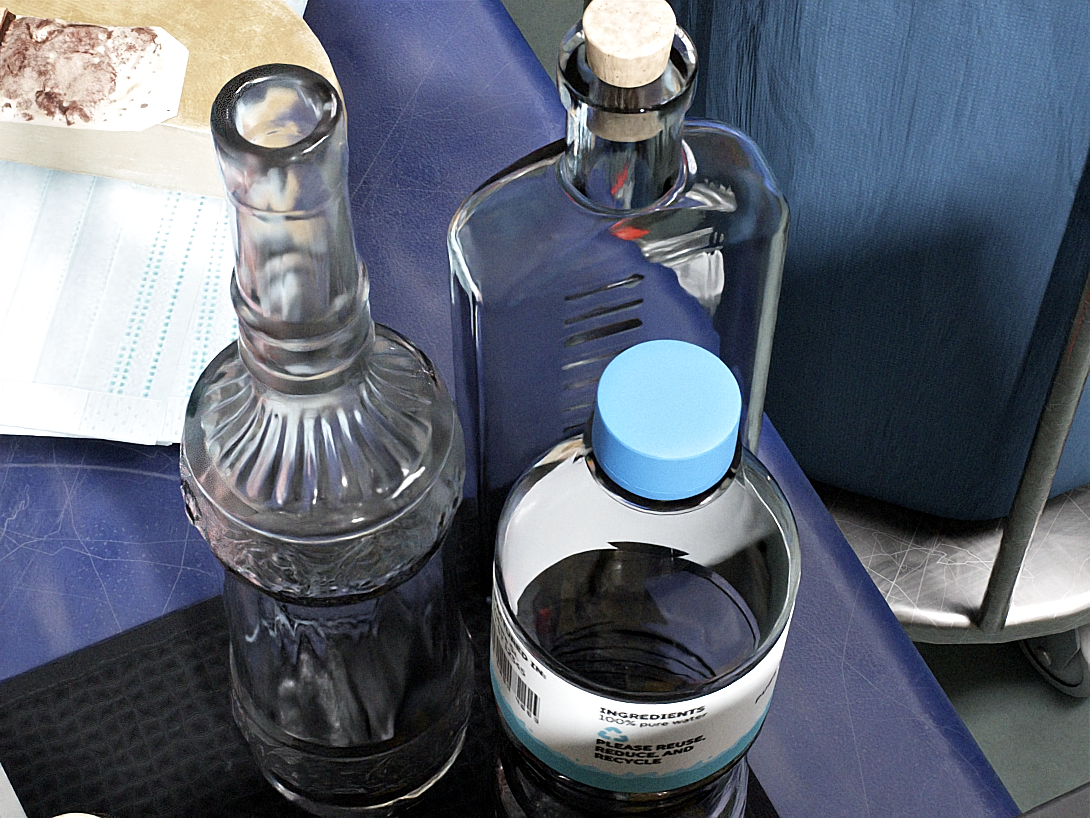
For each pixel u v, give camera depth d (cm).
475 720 63.4
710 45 117.6
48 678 64.0
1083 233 113.1
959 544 140.9
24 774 62.5
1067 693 151.7
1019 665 154.1
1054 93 105.4
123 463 68.0
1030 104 106.3
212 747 63.0
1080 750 150.9
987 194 111.9
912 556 140.4
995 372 123.7
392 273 71.6
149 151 70.2
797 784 62.8
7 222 70.9
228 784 62.4
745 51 114.1
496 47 76.4
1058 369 116.6
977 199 112.3
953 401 126.8
